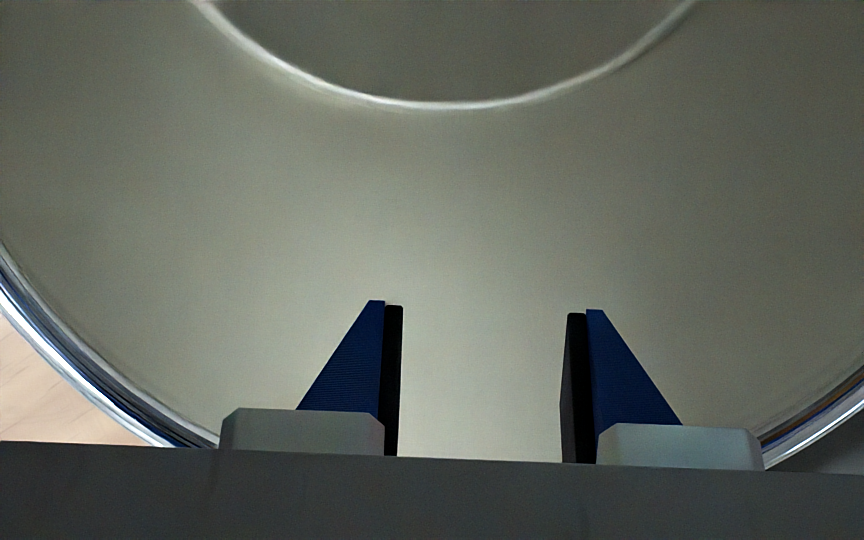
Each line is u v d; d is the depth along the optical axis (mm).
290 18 561
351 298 432
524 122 555
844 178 402
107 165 411
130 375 347
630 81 551
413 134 551
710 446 190
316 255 449
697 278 417
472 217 489
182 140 463
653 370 389
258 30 562
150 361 357
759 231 417
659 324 407
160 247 403
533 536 166
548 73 568
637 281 430
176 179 440
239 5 559
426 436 376
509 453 370
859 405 339
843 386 339
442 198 503
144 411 336
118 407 335
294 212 468
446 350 414
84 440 605
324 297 428
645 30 565
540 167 517
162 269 395
